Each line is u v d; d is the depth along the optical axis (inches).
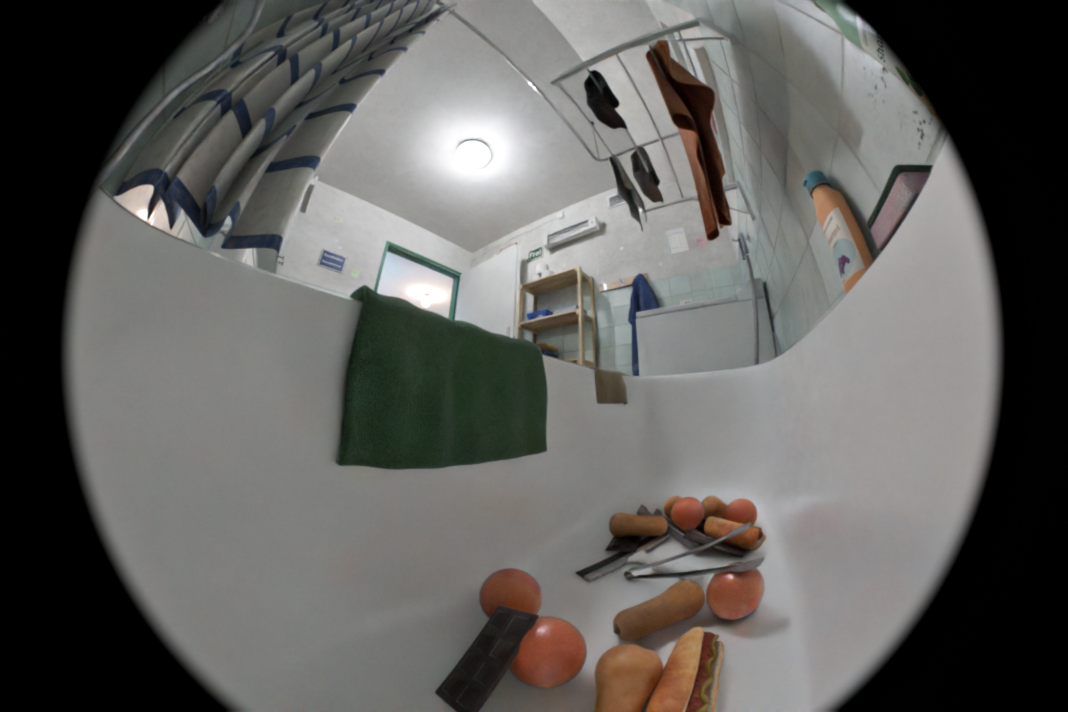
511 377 19.21
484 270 110.30
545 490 20.85
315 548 7.45
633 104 47.08
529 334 97.10
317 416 9.47
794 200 13.94
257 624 3.33
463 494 14.86
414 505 12.22
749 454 25.56
